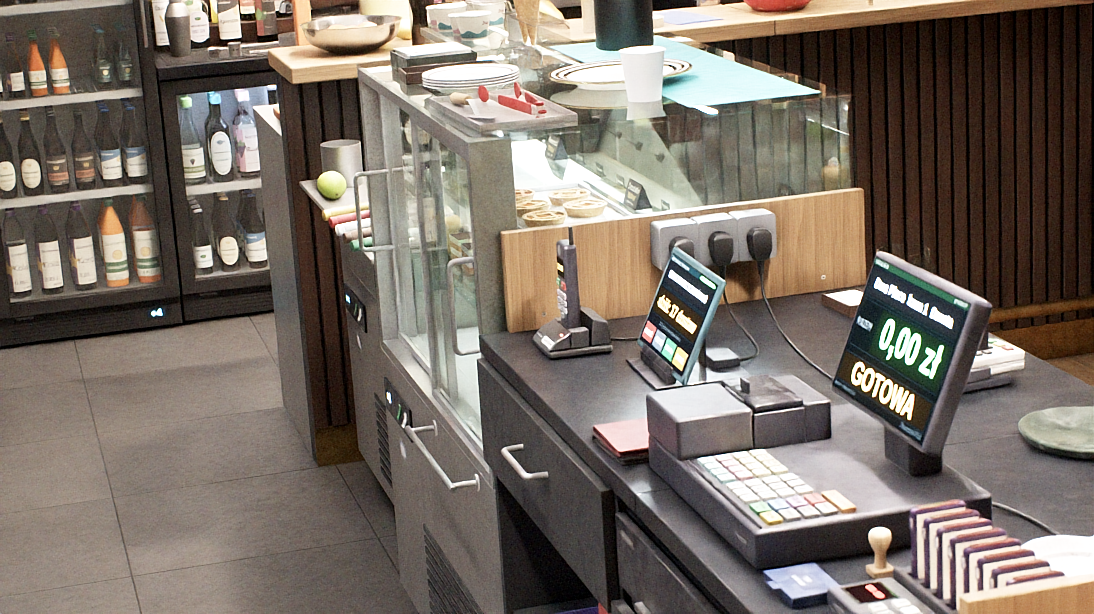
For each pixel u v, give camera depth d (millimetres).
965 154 6075
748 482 2571
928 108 6010
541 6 5736
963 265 6155
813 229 3620
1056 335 6307
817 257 3634
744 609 2356
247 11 7599
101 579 5064
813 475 2599
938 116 6024
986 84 6042
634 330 3483
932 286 2529
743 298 3613
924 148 6035
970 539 2189
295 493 5574
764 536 2429
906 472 2579
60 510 5559
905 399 2521
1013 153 6116
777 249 3610
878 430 2749
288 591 4917
